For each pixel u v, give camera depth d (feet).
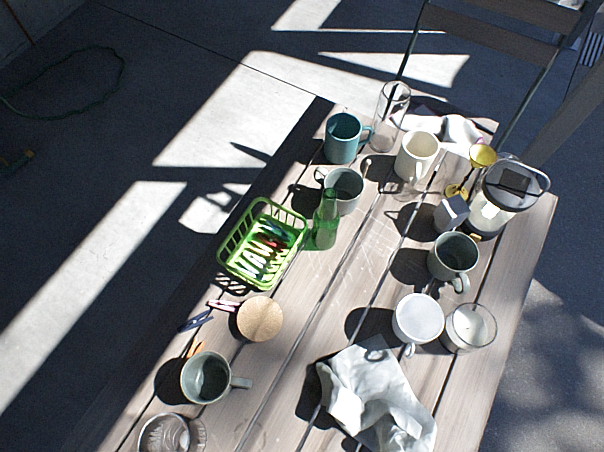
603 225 5.642
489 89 6.807
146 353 2.574
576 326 5.011
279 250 2.864
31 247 5.532
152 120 6.539
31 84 6.913
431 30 7.480
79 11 7.776
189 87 6.863
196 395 2.349
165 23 7.606
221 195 5.892
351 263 2.844
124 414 2.415
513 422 4.532
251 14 7.710
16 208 5.811
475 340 2.427
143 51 7.266
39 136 6.402
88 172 6.087
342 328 2.639
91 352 4.897
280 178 3.170
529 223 2.980
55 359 4.862
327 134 2.998
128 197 5.885
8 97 6.756
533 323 5.031
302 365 2.536
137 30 7.521
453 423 2.384
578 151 6.220
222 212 5.764
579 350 4.881
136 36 7.447
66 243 5.556
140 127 6.475
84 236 5.603
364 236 2.939
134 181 6.010
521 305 2.702
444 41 7.344
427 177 3.167
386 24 7.561
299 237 2.670
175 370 2.526
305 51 7.245
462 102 6.679
